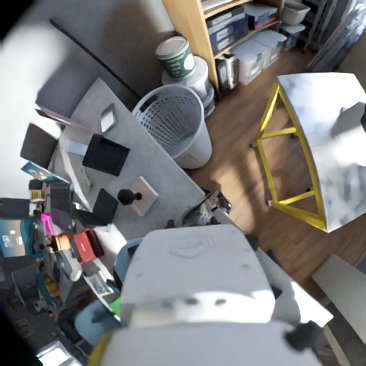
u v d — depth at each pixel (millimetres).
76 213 293
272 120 1045
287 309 276
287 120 1023
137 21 395
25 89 188
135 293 54
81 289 729
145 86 806
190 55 575
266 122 608
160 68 771
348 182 276
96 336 244
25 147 335
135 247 137
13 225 253
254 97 1085
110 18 288
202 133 647
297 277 899
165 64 573
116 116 425
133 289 56
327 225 281
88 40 306
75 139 472
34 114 308
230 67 787
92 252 354
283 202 800
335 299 483
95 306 379
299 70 1025
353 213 265
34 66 164
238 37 638
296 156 992
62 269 458
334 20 479
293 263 922
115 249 385
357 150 250
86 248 351
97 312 361
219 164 1092
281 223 974
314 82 310
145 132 393
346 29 290
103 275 386
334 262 754
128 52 523
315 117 306
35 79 211
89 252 350
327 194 287
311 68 948
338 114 291
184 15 414
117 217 390
